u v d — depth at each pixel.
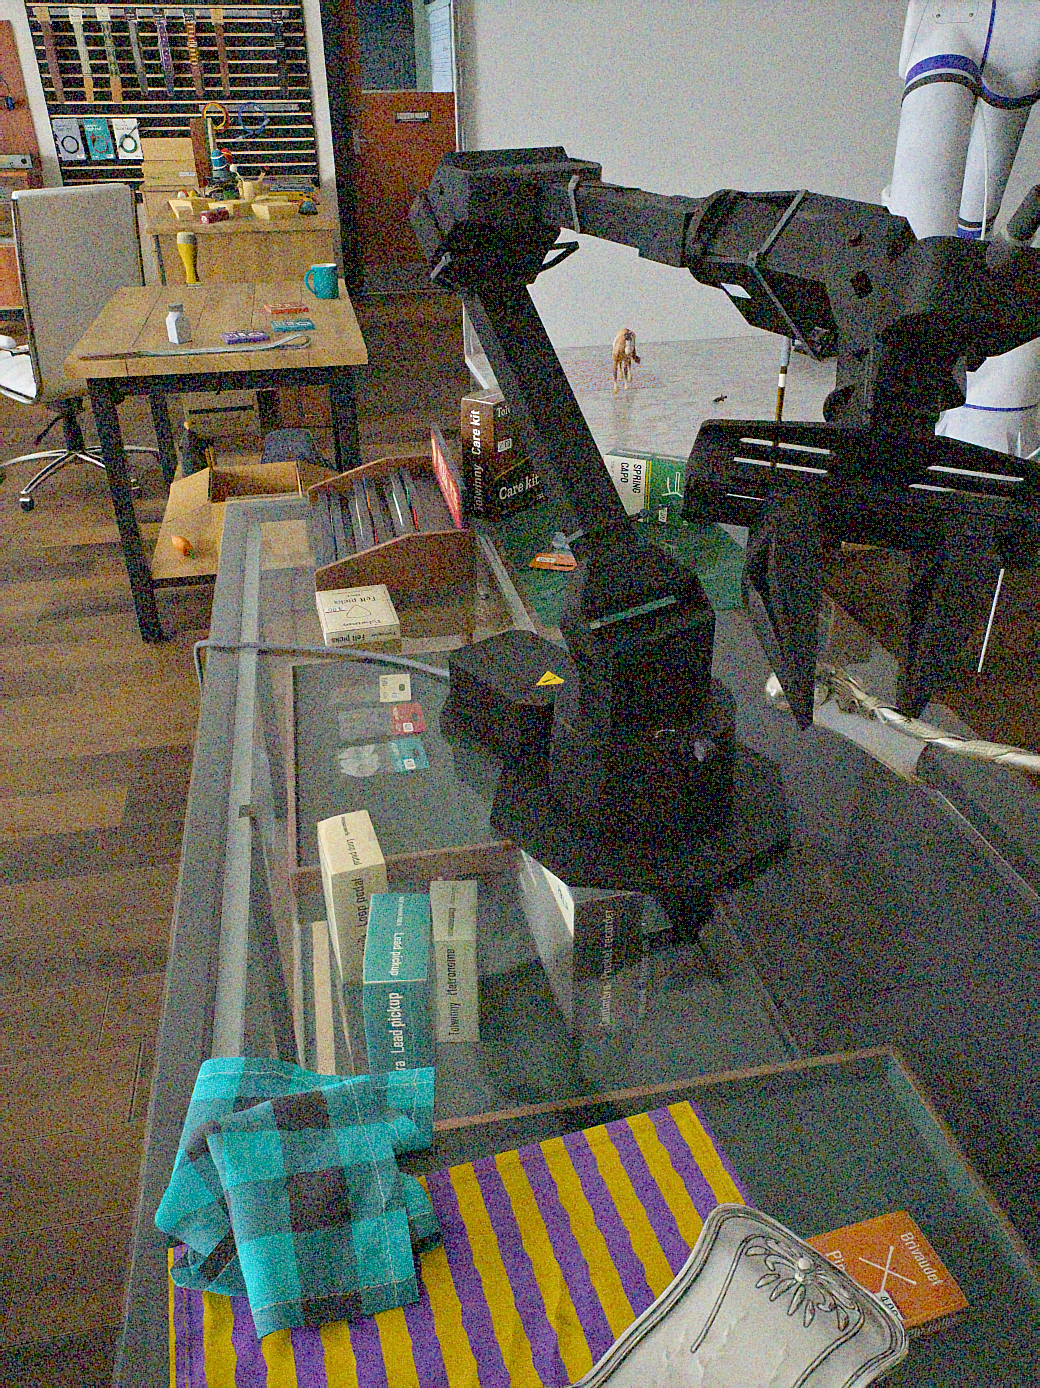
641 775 0.686
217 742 0.862
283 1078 0.545
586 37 2.692
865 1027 1.009
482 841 1.128
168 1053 0.586
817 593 0.413
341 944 0.940
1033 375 1.988
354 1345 0.442
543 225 0.648
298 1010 1.245
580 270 2.959
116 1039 1.819
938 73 2.035
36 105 7.173
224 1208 0.478
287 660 3.003
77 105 7.199
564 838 0.717
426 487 1.263
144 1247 0.490
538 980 1.277
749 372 2.766
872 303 0.447
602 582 0.687
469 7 2.611
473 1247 0.477
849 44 2.824
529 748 0.801
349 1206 0.473
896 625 3.145
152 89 7.246
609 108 2.779
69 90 7.152
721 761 0.703
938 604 0.413
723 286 0.553
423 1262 0.472
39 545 3.776
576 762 0.706
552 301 2.983
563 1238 0.480
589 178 0.648
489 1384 0.428
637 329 3.069
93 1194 1.569
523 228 0.644
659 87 2.780
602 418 2.413
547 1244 0.478
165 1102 0.558
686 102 2.810
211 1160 0.500
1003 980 0.781
